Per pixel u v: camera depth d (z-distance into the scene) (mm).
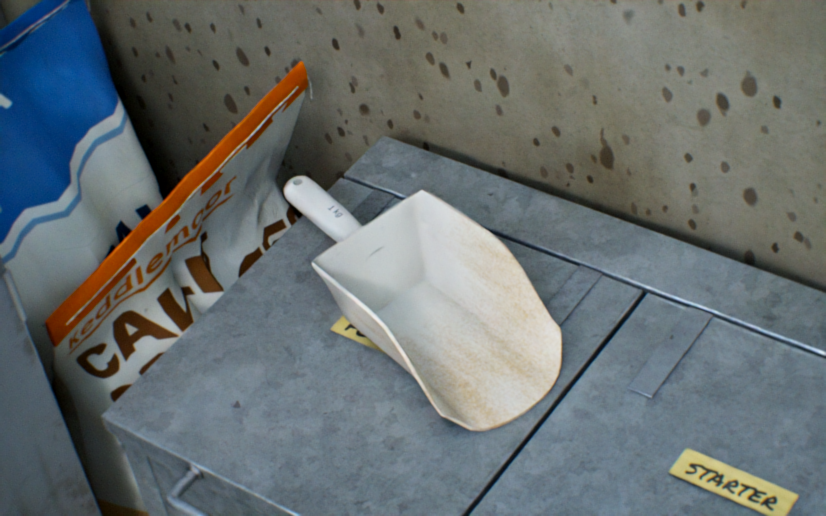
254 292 1657
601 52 1613
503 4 1650
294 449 1508
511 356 1549
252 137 1781
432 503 1445
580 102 1672
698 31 1525
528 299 1538
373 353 1580
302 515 1452
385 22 1768
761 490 1407
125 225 2023
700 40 1530
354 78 1855
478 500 1447
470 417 1503
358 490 1466
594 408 1498
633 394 1504
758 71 1512
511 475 1455
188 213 1726
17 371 1517
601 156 1703
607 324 1567
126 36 2061
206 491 1561
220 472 1498
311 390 1556
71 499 1638
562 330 1570
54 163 1931
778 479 1416
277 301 1645
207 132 2087
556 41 1639
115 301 1686
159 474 1599
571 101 1679
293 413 1538
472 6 1677
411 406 1527
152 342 1758
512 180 1807
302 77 1831
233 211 1825
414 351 1569
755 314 1551
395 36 1772
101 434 1767
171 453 1522
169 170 2193
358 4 1775
